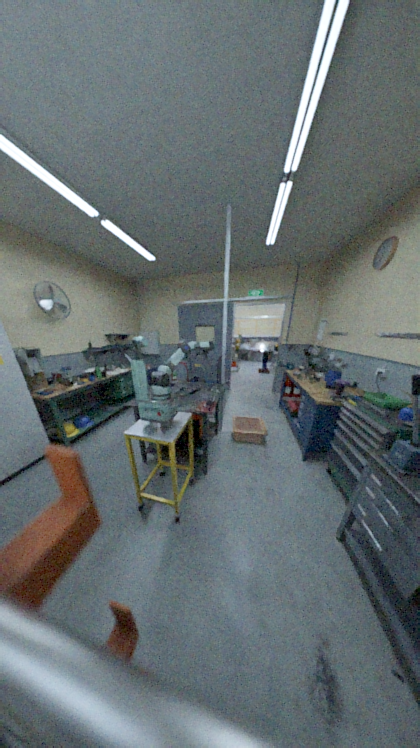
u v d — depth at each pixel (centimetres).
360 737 69.0
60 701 7.9
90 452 237.6
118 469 207.1
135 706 7.7
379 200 181.7
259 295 382.5
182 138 120.4
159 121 110.5
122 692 8.0
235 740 7.1
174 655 87.2
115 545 132.9
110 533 140.9
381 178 155.2
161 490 178.5
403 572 81.4
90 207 179.7
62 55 83.7
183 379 281.5
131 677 8.5
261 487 180.0
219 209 191.0
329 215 204.2
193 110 105.3
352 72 90.8
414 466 87.2
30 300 236.6
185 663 85.1
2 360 177.5
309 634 92.6
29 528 17.1
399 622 85.0
